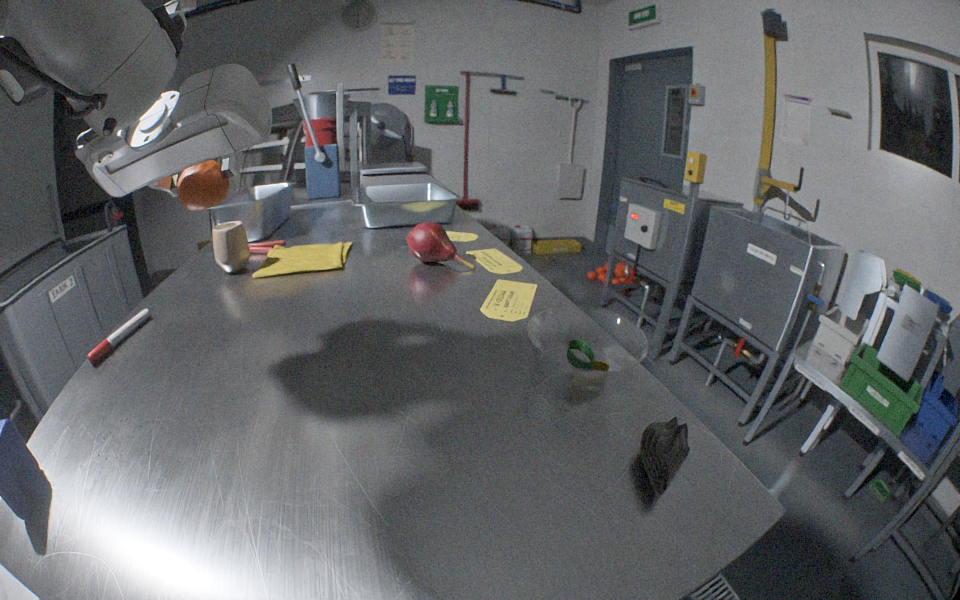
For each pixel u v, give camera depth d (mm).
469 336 391
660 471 198
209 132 220
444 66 2671
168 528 136
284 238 733
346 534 172
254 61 2173
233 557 137
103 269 1132
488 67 2766
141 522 130
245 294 465
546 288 517
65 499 103
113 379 249
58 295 769
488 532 182
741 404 1442
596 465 228
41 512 74
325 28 2241
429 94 2742
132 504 138
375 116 2583
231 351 333
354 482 210
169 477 174
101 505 122
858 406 656
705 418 1389
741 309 1314
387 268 572
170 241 2539
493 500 204
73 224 1927
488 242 719
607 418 273
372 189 1027
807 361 927
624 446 243
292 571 141
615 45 2646
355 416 269
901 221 735
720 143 1876
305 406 273
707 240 1486
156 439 201
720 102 1777
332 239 722
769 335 1161
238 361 319
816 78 1023
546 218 3558
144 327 354
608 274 2347
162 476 172
